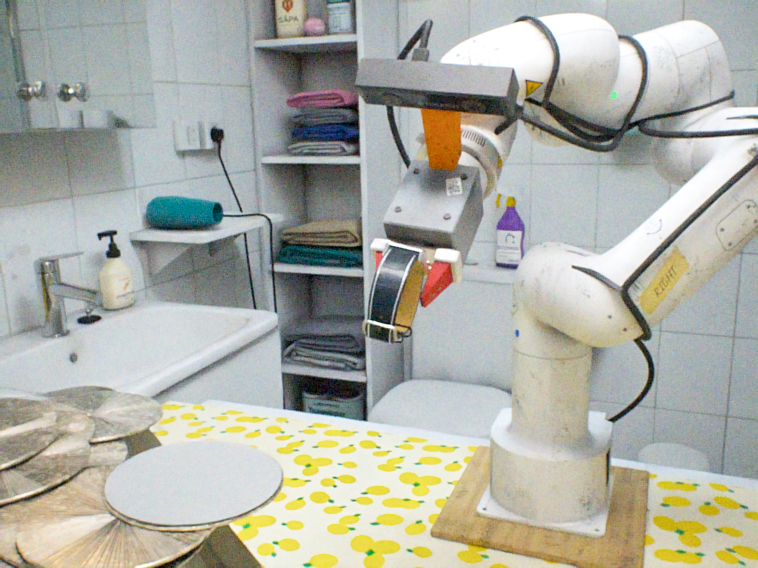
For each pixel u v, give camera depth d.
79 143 1.565
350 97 2.173
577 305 0.621
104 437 0.504
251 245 2.243
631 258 0.607
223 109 2.059
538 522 0.734
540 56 0.609
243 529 0.760
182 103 1.884
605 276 0.608
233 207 2.136
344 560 0.703
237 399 1.419
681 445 2.125
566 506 0.726
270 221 1.906
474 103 0.538
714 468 2.221
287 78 2.341
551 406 0.725
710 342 2.145
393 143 2.291
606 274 0.611
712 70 0.684
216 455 0.448
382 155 2.209
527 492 0.732
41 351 1.355
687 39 0.678
